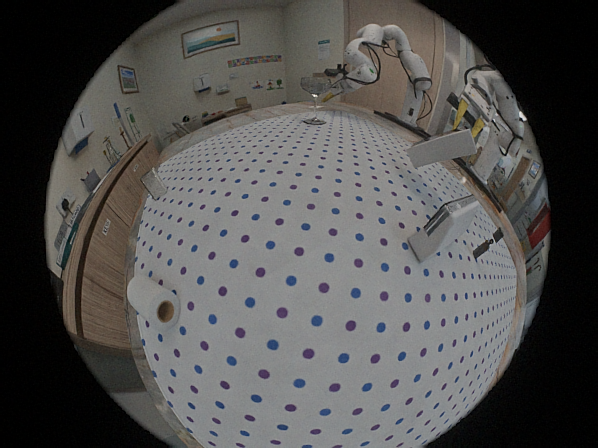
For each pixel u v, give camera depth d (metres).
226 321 0.119
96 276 0.100
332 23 0.459
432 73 0.315
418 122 0.720
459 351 0.058
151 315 0.075
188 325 0.110
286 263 0.157
